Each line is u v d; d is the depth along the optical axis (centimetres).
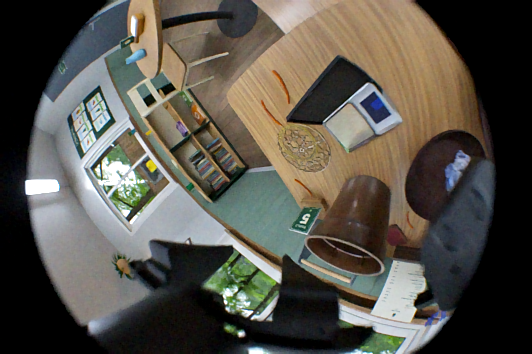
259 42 74.9
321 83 13.3
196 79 146.9
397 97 11.5
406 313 10.7
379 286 30.6
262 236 94.3
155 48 32.0
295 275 6.3
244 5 49.0
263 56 20.0
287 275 6.3
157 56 35.8
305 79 19.4
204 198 214.5
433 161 11.3
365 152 21.4
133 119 145.6
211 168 206.2
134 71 130.0
